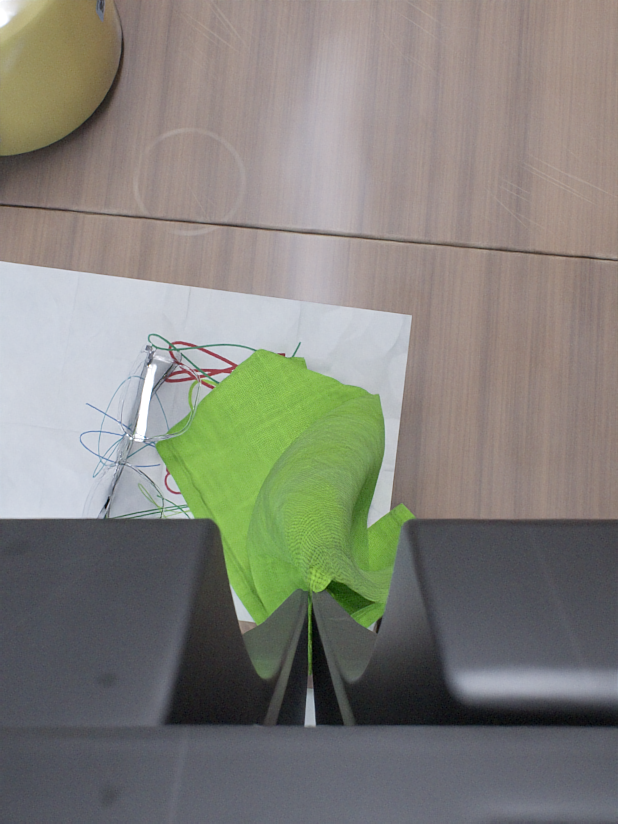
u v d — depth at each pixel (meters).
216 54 0.442
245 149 0.435
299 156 0.435
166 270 0.425
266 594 0.396
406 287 0.426
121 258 0.425
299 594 0.130
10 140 0.405
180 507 0.408
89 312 0.420
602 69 0.446
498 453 0.416
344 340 0.421
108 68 0.416
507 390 0.420
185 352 0.419
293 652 0.085
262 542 0.314
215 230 0.428
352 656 0.081
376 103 0.440
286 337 0.421
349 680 0.064
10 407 0.413
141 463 0.410
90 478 0.409
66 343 0.418
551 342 0.424
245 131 0.436
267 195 0.431
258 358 0.407
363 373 0.419
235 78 0.440
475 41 0.446
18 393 0.414
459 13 0.448
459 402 0.419
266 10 0.446
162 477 0.410
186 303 0.422
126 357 0.417
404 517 0.389
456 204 0.433
